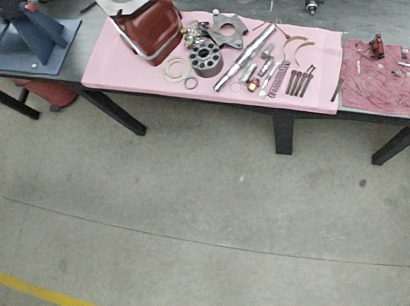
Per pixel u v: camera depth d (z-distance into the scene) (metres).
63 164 1.965
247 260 1.770
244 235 1.823
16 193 1.879
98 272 1.718
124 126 1.878
